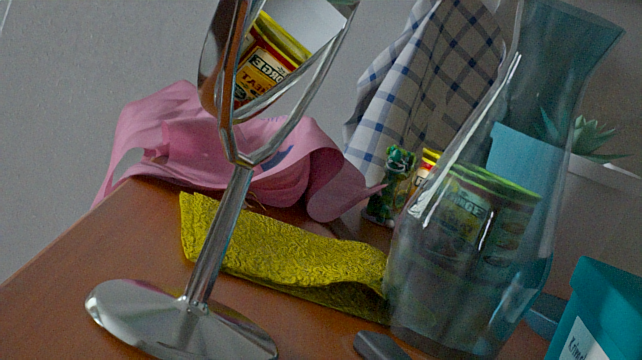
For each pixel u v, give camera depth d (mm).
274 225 701
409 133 1563
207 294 444
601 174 840
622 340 493
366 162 1489
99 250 523
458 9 1539
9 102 1567
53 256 487
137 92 1567
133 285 460
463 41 1555
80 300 443
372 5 1552
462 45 1557
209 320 442
